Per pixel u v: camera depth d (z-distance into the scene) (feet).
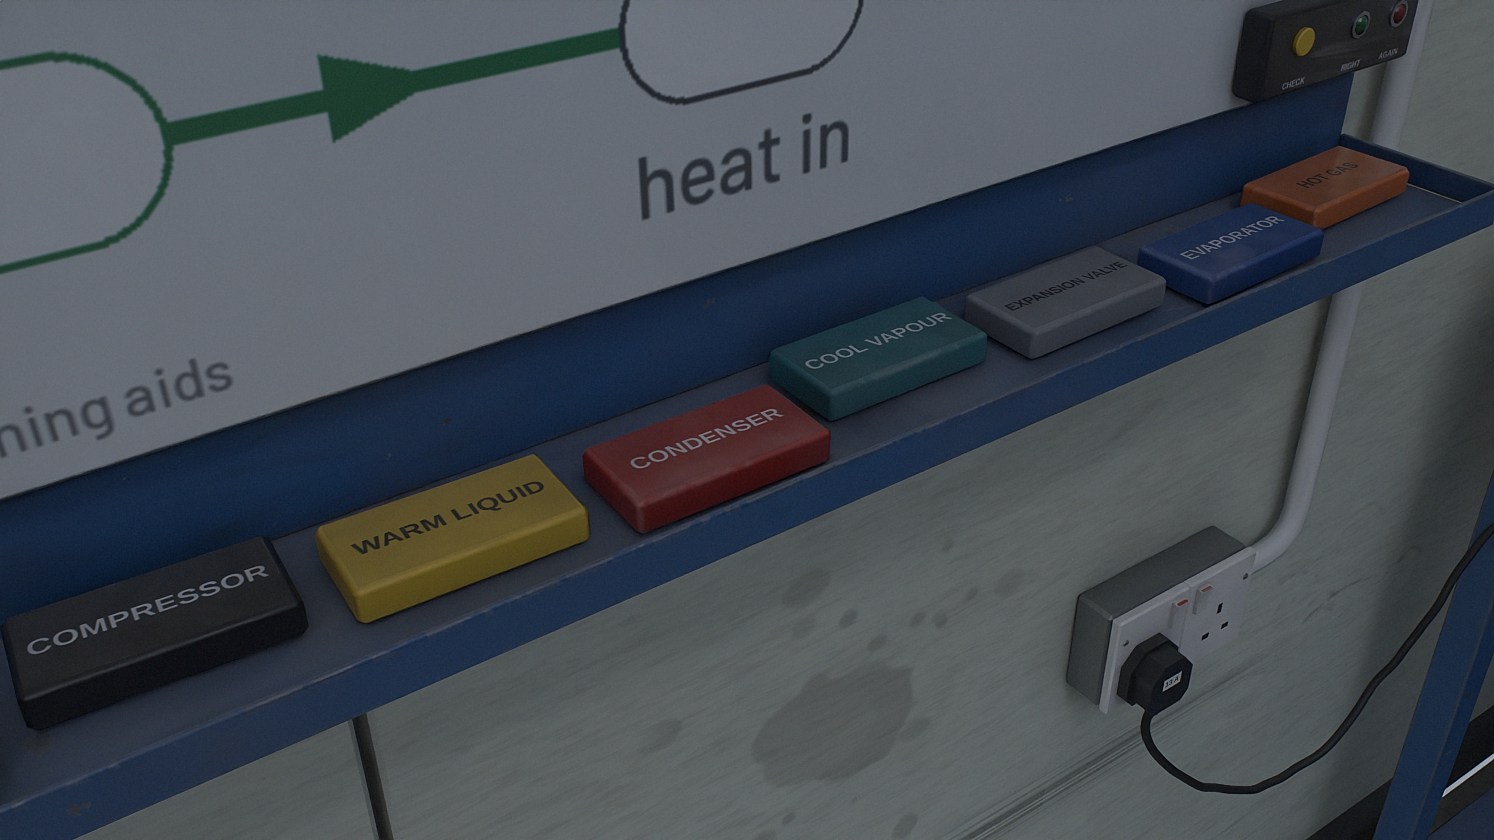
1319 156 2.863
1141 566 3.359
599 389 2.142
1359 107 3.063
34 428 1.613
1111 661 3.249
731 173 2.029
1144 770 3.903
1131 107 2.472
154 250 1.602
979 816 3.483
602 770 2.594
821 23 2.003
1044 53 2.288
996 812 3.524
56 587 1.778
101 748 1.604
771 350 2.313
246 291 1.687
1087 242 2.664
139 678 1.649
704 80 1.931
